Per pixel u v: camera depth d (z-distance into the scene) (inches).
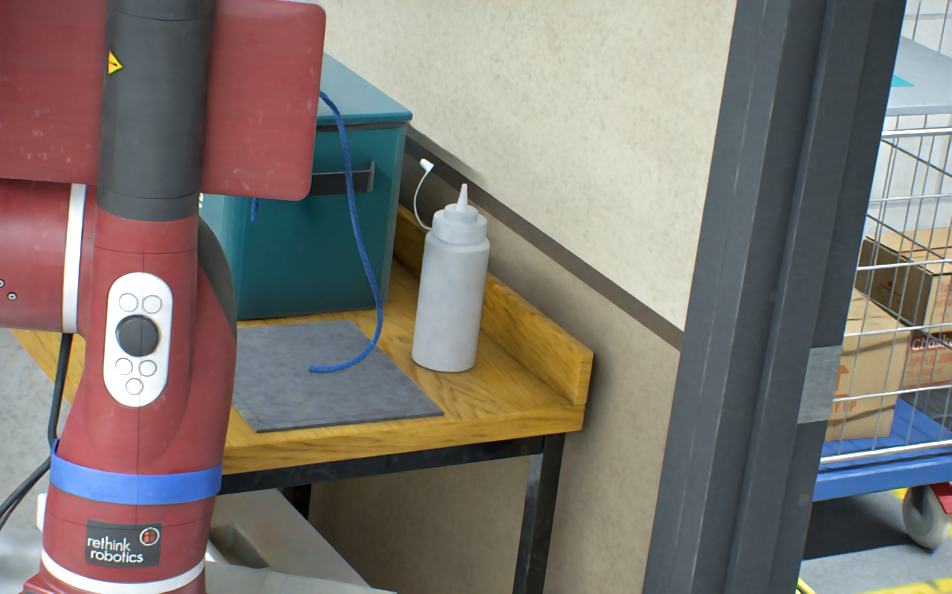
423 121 108.11
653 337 92.46
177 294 71.79
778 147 84.43
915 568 164.88
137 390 72.07
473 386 96.21
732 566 90.99
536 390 96.59
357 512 117.78
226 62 71.14
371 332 100.31
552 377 96.85
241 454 88.58
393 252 108.76
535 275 100.21
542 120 98.65
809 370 89.34
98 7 70.16
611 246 94.65
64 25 70.24
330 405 92.44
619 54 92.97
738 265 86.16
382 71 111.38
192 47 69.07
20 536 83.57
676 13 89.22
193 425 73.67
